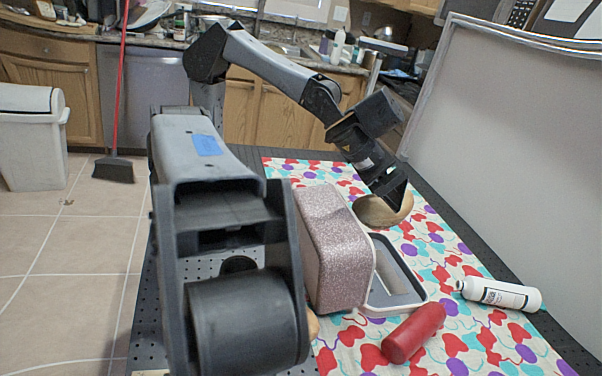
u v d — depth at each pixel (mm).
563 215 800
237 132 2649
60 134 1961
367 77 2523
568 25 948
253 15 2703
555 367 687
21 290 1486
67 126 2308
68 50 2036
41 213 1913
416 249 941
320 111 600
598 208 726
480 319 765
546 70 847
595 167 734
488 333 734
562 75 807
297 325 198
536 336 749
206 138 301
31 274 1565
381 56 1157
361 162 640
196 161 245
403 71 2707
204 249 192
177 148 270
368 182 637
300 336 195
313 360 608
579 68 773
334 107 588
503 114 985
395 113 564
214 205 207
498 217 996
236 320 182
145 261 721
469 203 1109
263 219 199
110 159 2250
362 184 1199
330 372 593
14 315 1391
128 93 2283
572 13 943
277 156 1256
